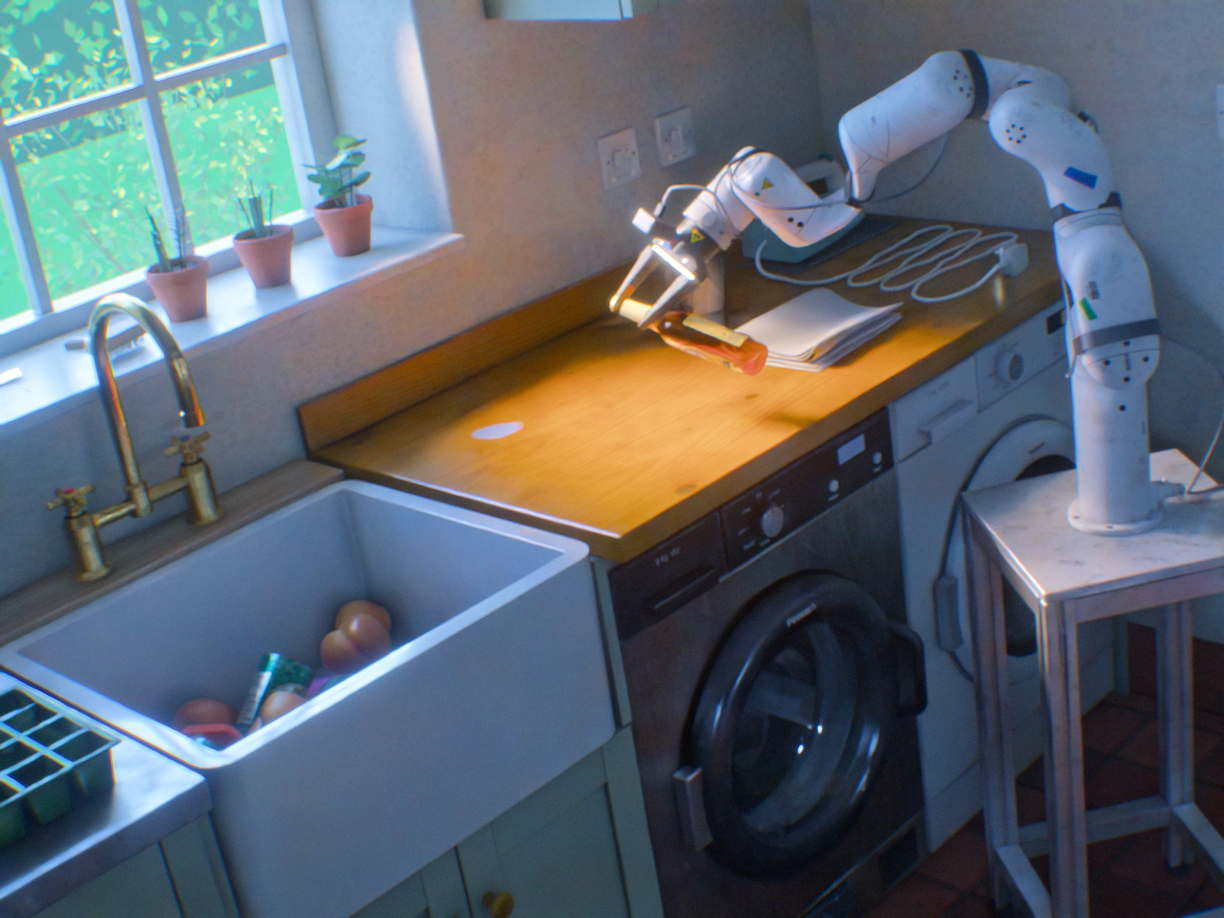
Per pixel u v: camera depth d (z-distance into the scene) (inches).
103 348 87.11
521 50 107.68
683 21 117.59
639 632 90.12
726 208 94.62
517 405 102.77
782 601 96.22
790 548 98.07
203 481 92.50
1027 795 120.49
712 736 93.40
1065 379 117.10
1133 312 84.72
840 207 92.73
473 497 91.40
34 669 81.01
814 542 99.60
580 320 114.21
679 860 95.52
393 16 102.65
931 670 110.85
